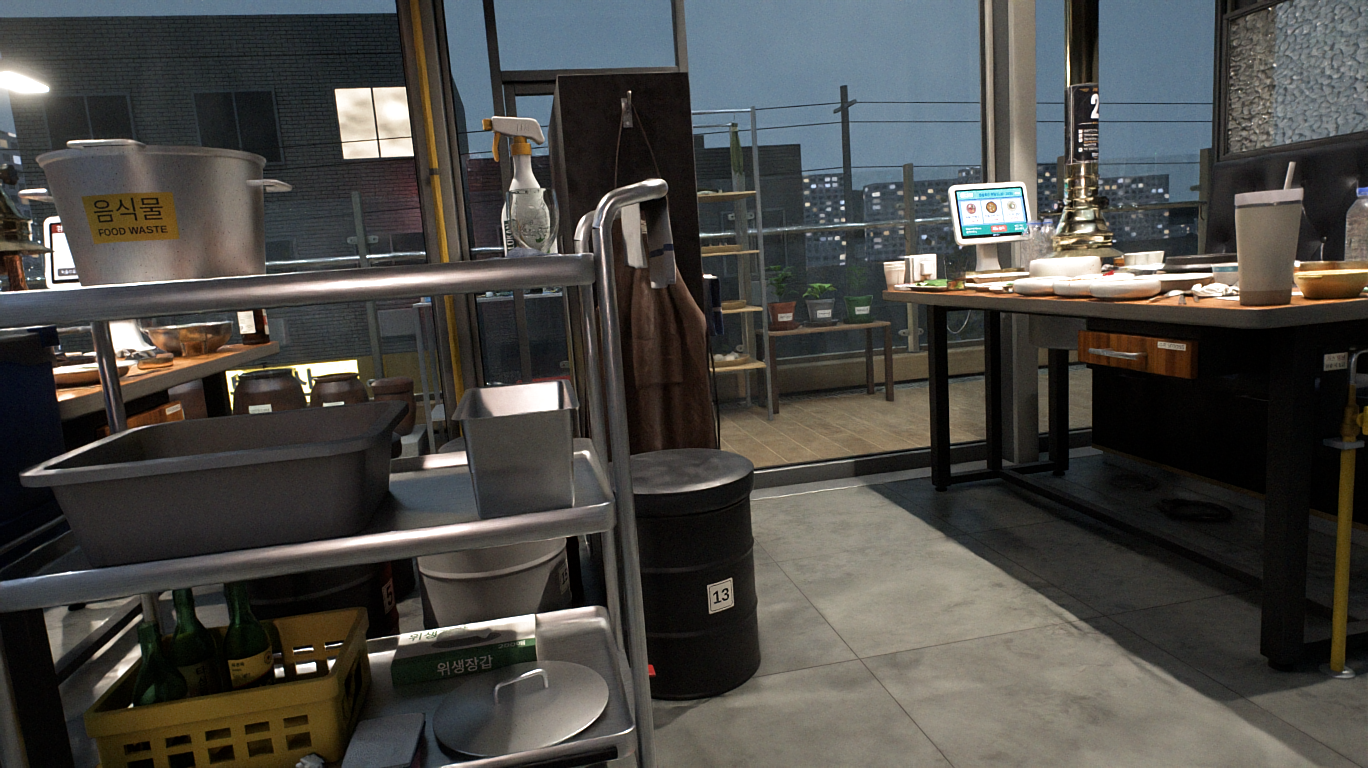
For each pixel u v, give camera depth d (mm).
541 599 1700
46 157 1033
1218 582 1983
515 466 1124
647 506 1559
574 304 2037
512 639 1423
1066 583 2040
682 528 1572
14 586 945
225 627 1328
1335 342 1497
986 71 3032
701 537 1583
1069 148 2508
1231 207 2946
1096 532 2372
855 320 4588
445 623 1669
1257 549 2165
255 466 1047
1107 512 2385
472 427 1100
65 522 1228
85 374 1501
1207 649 1675
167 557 1057
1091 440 3317
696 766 1410
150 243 1053
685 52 2787
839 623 1911
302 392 4019
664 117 1867
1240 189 2917
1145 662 1642
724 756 1432
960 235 2763
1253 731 1395
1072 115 2484
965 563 2213
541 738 1153
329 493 1078
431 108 2531
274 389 3873
